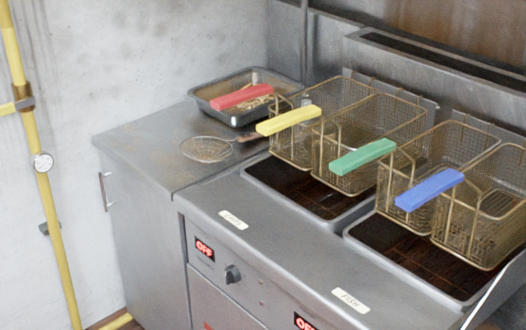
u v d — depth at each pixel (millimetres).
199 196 1699
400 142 1867
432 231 1518
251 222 1604
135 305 2301
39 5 1766
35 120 1891
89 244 2210
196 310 1914
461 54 1849
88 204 2142
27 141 1899
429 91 1772
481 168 1578
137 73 2075
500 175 1632
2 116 1816
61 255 2055
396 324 1305
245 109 2112
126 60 2027
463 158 1736
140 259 2103
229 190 1734
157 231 1918
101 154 2026
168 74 2162
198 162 1849
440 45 1892
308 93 2032
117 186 2023
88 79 1960
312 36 2175
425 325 1307
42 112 1897
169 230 1851
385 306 1352
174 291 1987
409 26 1950
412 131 1812
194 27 2161
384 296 1380
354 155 1315
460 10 1800
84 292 2278
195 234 1740
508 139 1609
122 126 2040
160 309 2131
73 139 2005
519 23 1683
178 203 1704
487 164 1565
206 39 2216
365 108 1944
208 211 1639
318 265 1464
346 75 1954
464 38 1823
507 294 1333
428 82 1764
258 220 1613
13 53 1694
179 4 2083
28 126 1807
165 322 2140
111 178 2036
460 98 1704
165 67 2142
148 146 1931
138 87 2098
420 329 1296
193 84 2254
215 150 1905
